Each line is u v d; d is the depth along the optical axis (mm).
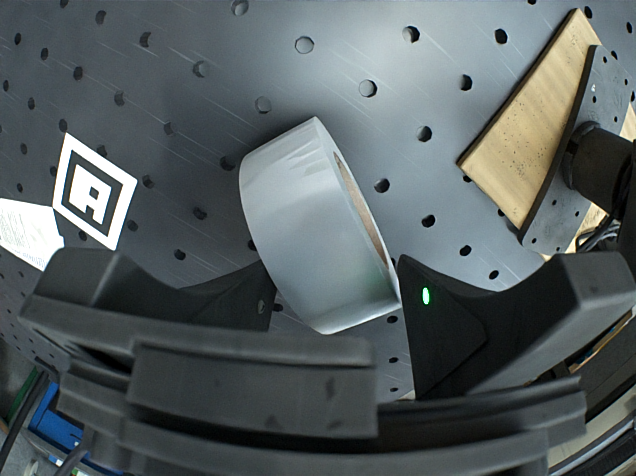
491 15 158
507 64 175
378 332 308
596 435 419
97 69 180
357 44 178
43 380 393
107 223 249
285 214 125
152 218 246
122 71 183
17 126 196
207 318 75
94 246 263
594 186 160
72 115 197
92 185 229
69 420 1233
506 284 277
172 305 60
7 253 276
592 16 138
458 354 73
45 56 172
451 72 183
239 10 176
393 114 201
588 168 163
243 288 103
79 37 164
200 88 193
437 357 90
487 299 61
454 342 77
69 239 260
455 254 258
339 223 119
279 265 127
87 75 181
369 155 217
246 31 174
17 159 213
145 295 51
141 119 203
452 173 221
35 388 367
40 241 261
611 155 140
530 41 163
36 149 209
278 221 126
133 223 259
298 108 201
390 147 213
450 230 246
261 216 128
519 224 231
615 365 730
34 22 148
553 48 155
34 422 778
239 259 264
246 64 186
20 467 758
